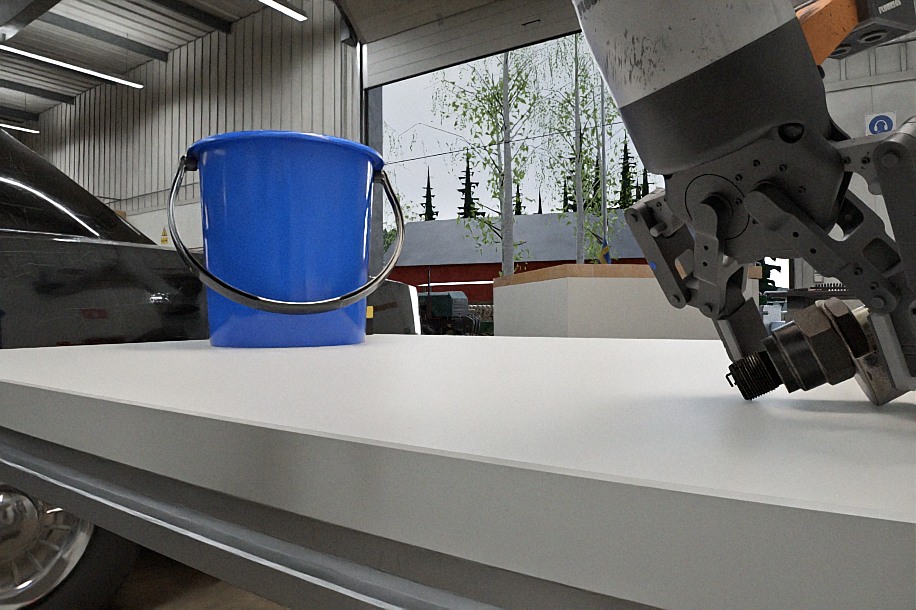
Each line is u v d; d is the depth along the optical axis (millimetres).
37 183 1389
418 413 265
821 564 134
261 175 746
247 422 250
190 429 273
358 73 7082
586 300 1712
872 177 208
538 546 174
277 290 755
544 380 384
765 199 230
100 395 325
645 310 1752
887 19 270
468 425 236
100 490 361
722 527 146
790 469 164
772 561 139
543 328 1889
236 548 274
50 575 1309
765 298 9448
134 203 10056
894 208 200
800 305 1532
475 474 186
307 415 261
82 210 1482
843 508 132
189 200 9109
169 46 9286
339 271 793
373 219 7183
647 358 544
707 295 292
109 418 316
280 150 746
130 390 346
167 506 322
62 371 460
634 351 635
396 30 6777
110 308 1349
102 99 10706
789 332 273
